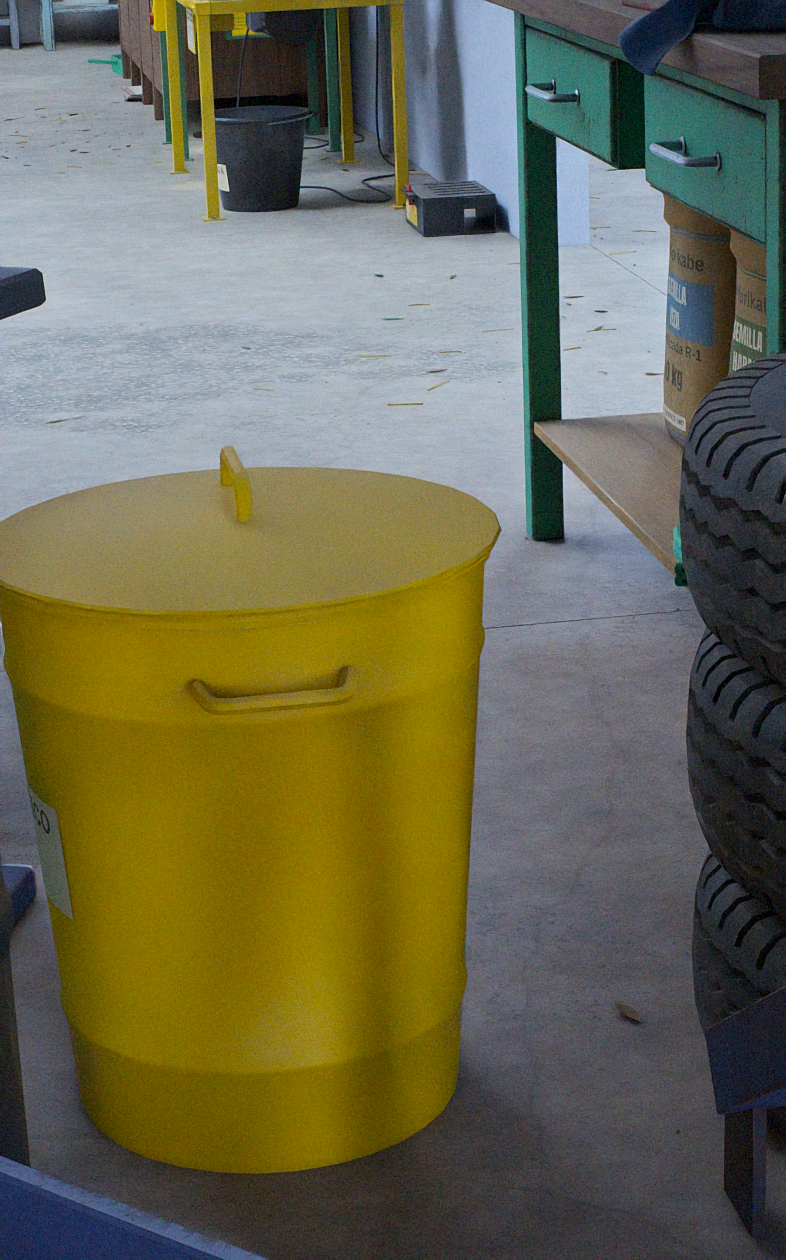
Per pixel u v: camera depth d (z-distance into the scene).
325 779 2.143
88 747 2.162
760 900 2.213
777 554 2.078
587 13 3.308
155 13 8.142
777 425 2.187
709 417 2.250
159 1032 2.237
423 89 7.802
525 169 3.918
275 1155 2.262
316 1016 2.220
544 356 4.005
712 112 2.959
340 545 2.164
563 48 3.624
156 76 9.191
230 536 2.170
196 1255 0.783
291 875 2.165
